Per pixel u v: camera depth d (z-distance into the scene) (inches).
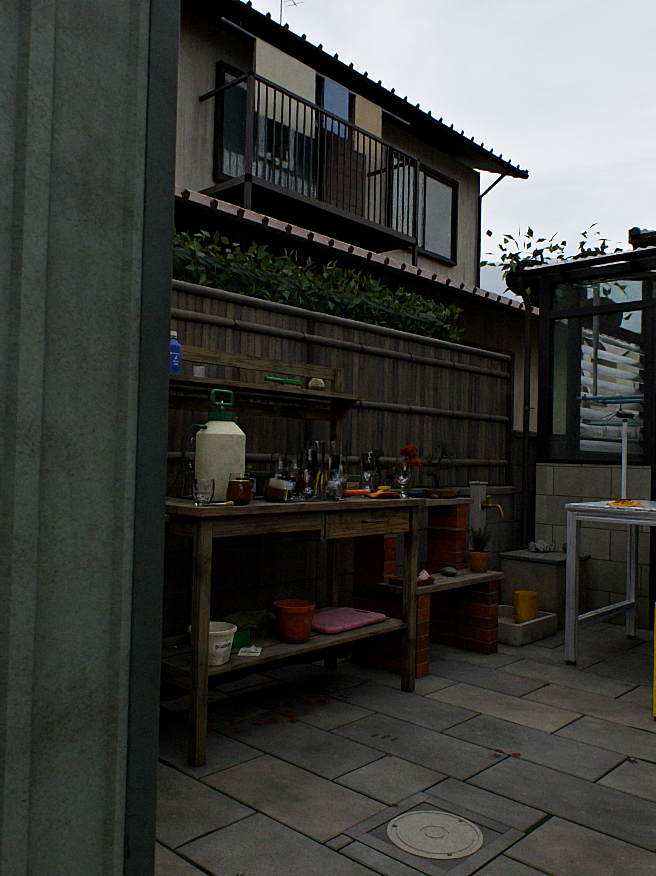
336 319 155.68
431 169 436.00
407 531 129.05
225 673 133.77
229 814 83.87
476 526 179.87
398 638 140.12
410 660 129.32
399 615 140.23
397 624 128.50
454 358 189.44
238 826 81.07
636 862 75.78
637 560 173.37
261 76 299.39
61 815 30.58
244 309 138.34
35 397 29.35
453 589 161.46
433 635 164.64
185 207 216.35
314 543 150.44
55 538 30.38
